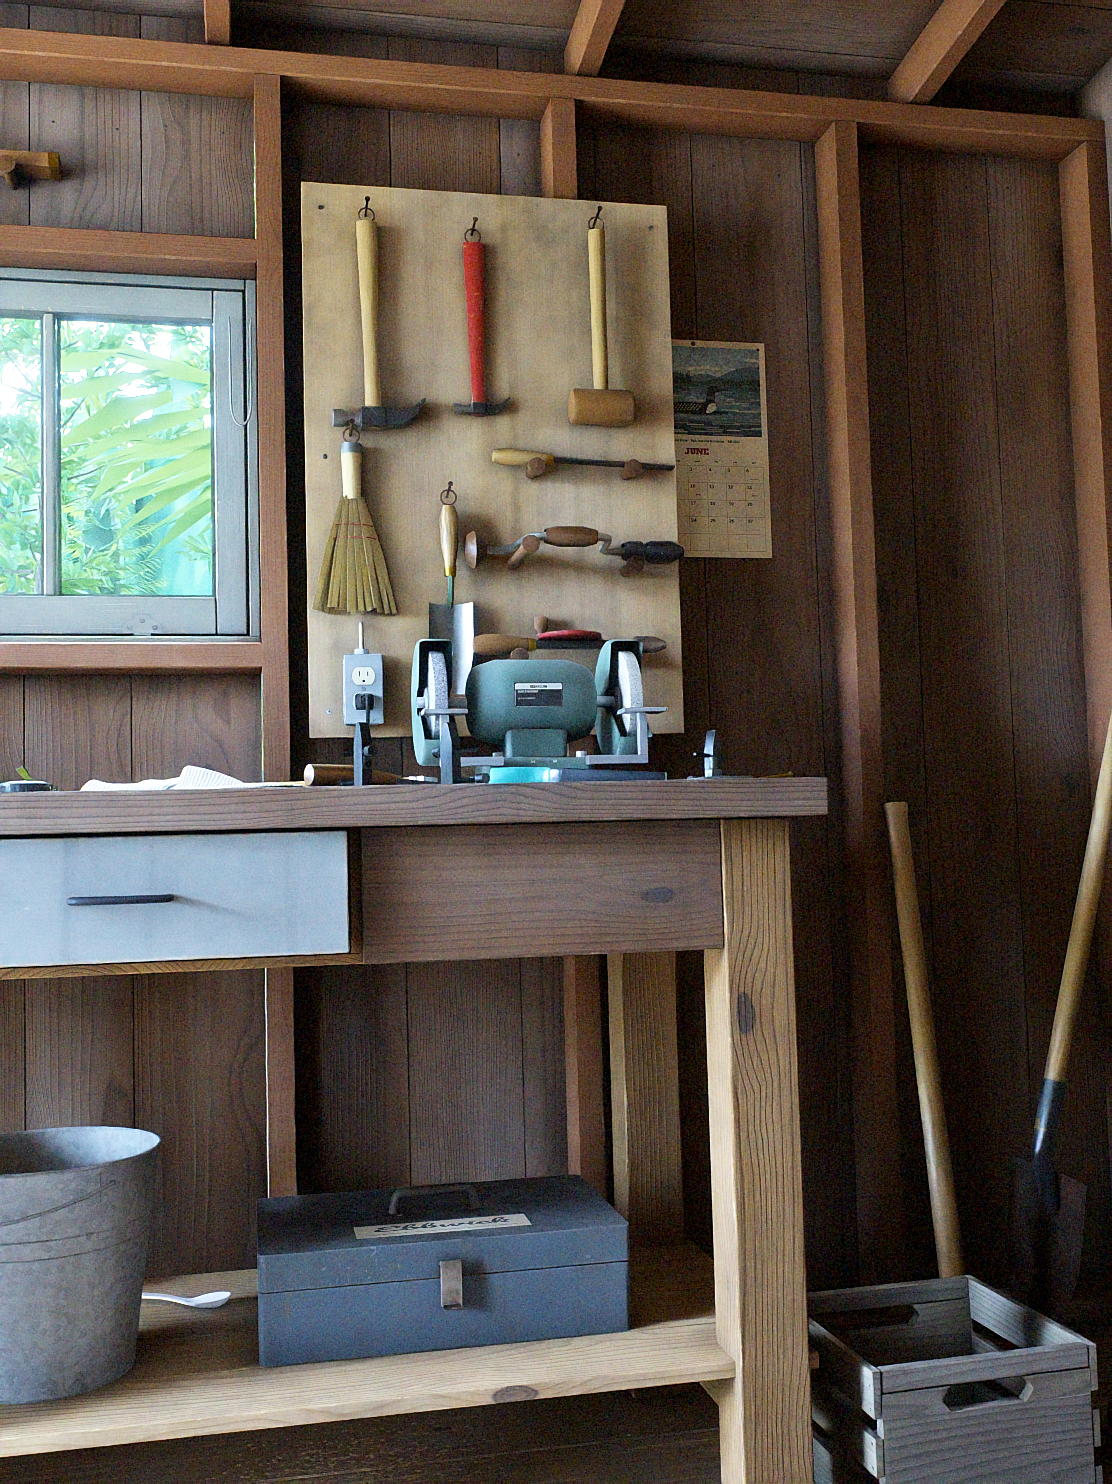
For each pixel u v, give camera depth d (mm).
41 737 2247
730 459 2512
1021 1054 2547
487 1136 2345
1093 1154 2562
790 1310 1703
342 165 2409
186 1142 2249
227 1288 2033
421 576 2283
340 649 2249
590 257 2342
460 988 2353
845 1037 2483
